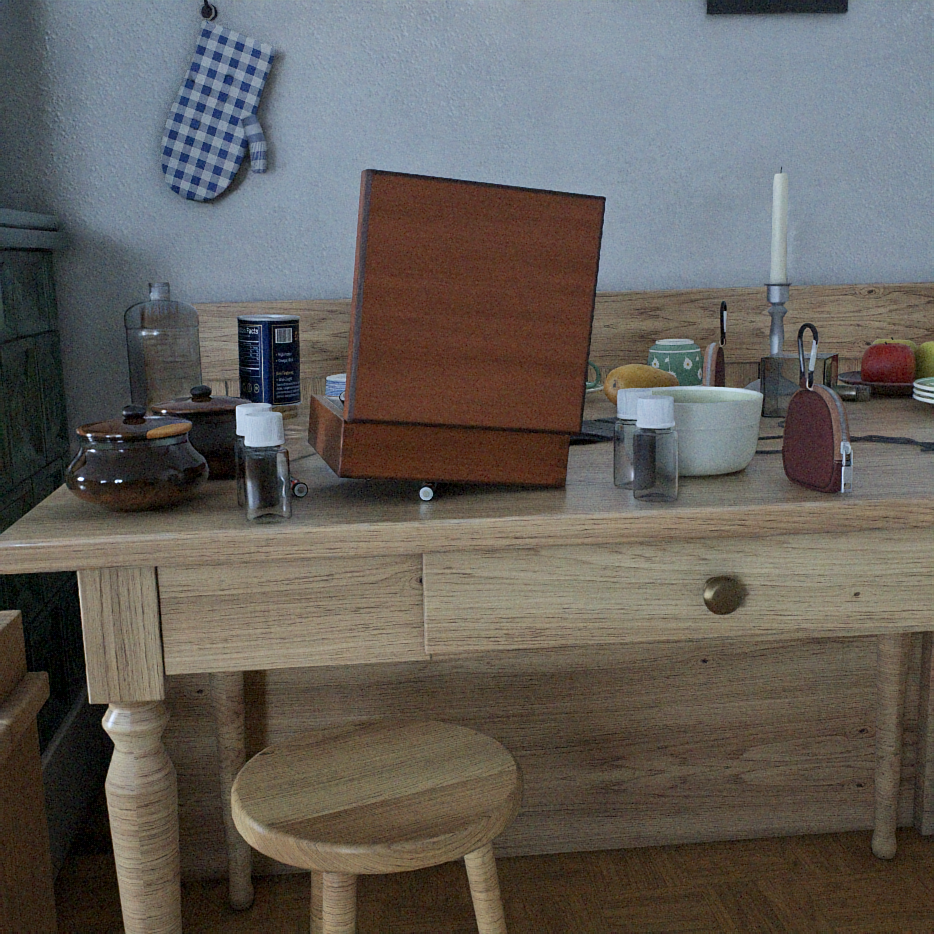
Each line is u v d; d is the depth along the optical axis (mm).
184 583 971
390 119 2060
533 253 969
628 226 2138
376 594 989
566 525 942
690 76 2098
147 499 968
